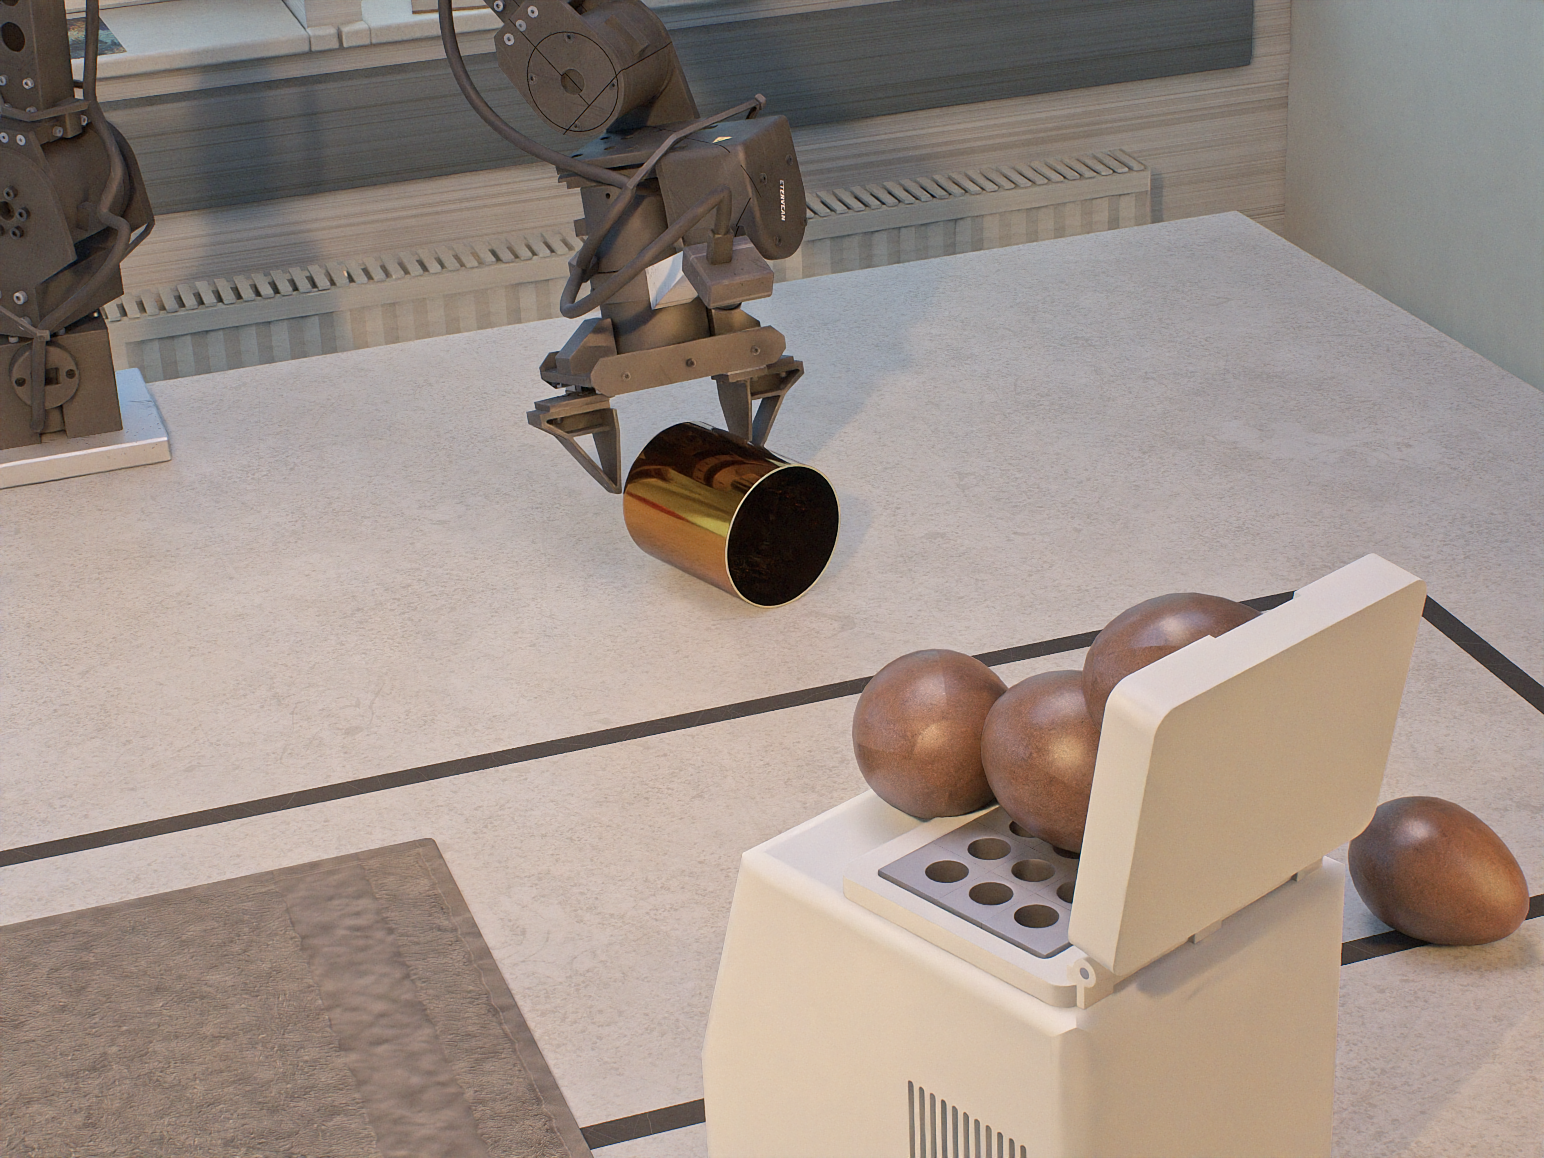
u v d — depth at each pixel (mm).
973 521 1634
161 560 1633
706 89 3190
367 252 3164
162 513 1694
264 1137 1123
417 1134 1121
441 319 3091
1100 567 1572
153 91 3018
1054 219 3281
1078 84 3338
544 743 1416
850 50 3227
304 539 1651
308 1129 1127
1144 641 903
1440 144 3136
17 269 1704
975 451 1727
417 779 1388
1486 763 1358
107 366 1753
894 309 1957
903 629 1513
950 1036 941
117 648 1533
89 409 1760
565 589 1576
